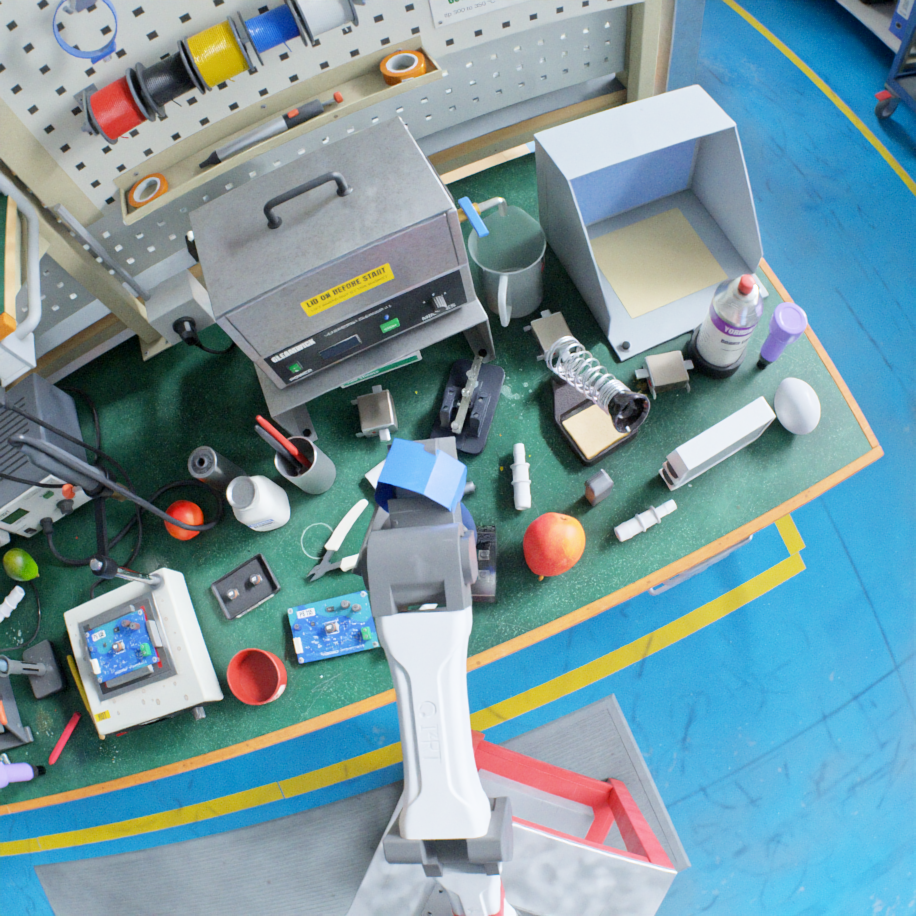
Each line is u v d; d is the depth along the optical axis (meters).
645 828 0.948
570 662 1.534
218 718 0.836
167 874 1.459
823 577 1.498
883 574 1.470
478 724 1.516
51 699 0.872
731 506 0.834
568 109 0.999
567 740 1.472
